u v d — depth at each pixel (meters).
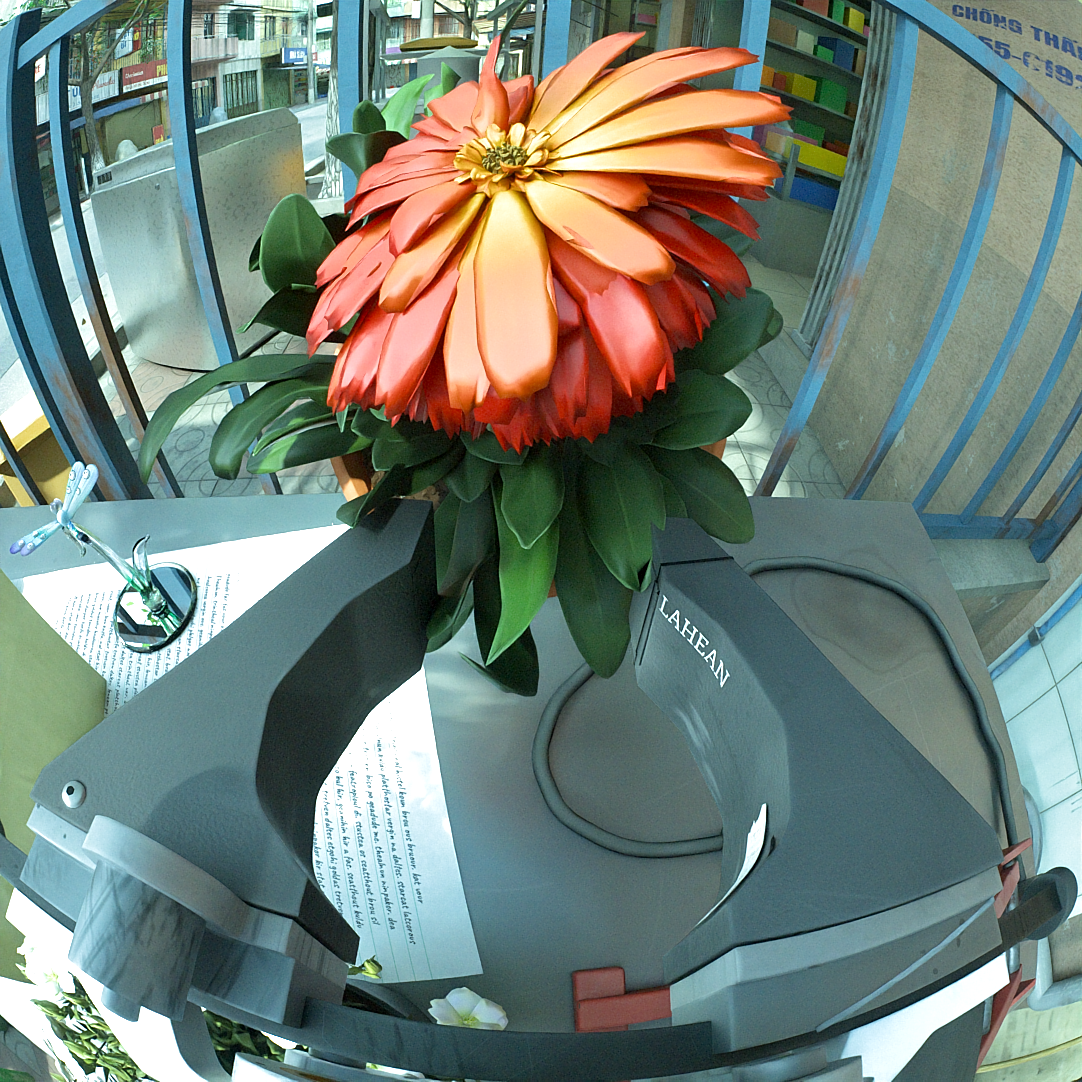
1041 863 0.530
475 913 0.220
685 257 0.064
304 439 0.137
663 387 0.055
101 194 1.186
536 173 0.058
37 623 0.206
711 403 0.115
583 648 0.130
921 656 0.323
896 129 0.244
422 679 0.302
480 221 0.059
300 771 0.068
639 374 0.055
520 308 0.052
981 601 0.728
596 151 0.055
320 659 0.072
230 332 0.392
